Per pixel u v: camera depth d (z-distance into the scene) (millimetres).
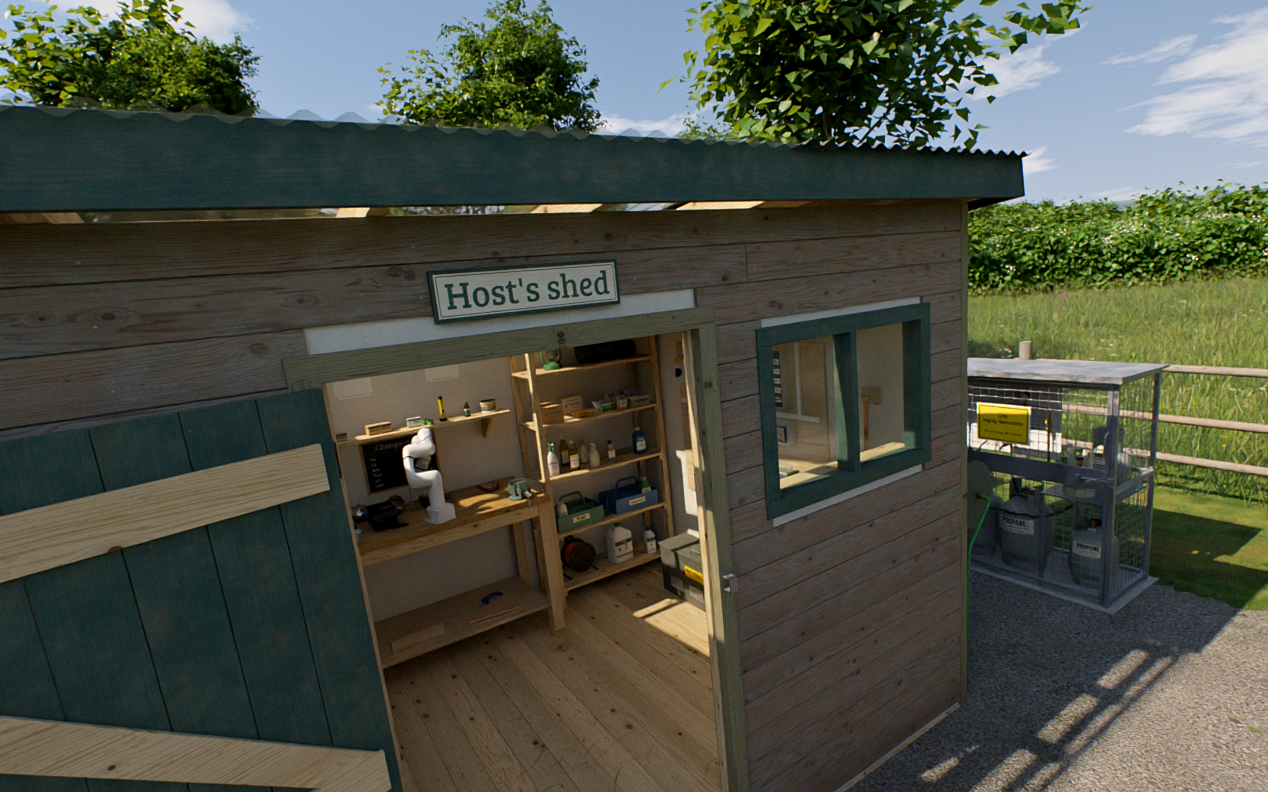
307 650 1319
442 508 3497
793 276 2051
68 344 1117
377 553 3335
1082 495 3660
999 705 2916
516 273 1532
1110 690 2939
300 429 1282
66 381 1121
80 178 985
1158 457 5026
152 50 17074
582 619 4079
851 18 20446
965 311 2593
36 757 1014
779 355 3360
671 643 3697
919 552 2615
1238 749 2530
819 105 22749
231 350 1248
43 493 1010
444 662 3743
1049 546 4065
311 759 1327
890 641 2575
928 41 21423
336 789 1368
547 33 27264
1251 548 4109
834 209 2117
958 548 2775
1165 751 2557
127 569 1097
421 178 1255
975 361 4354
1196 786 2380
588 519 4313
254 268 1254
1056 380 3585
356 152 1192
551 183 1402
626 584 4508
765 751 2239
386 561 3926
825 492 2239
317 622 1331
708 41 20993
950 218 2471
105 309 1139
